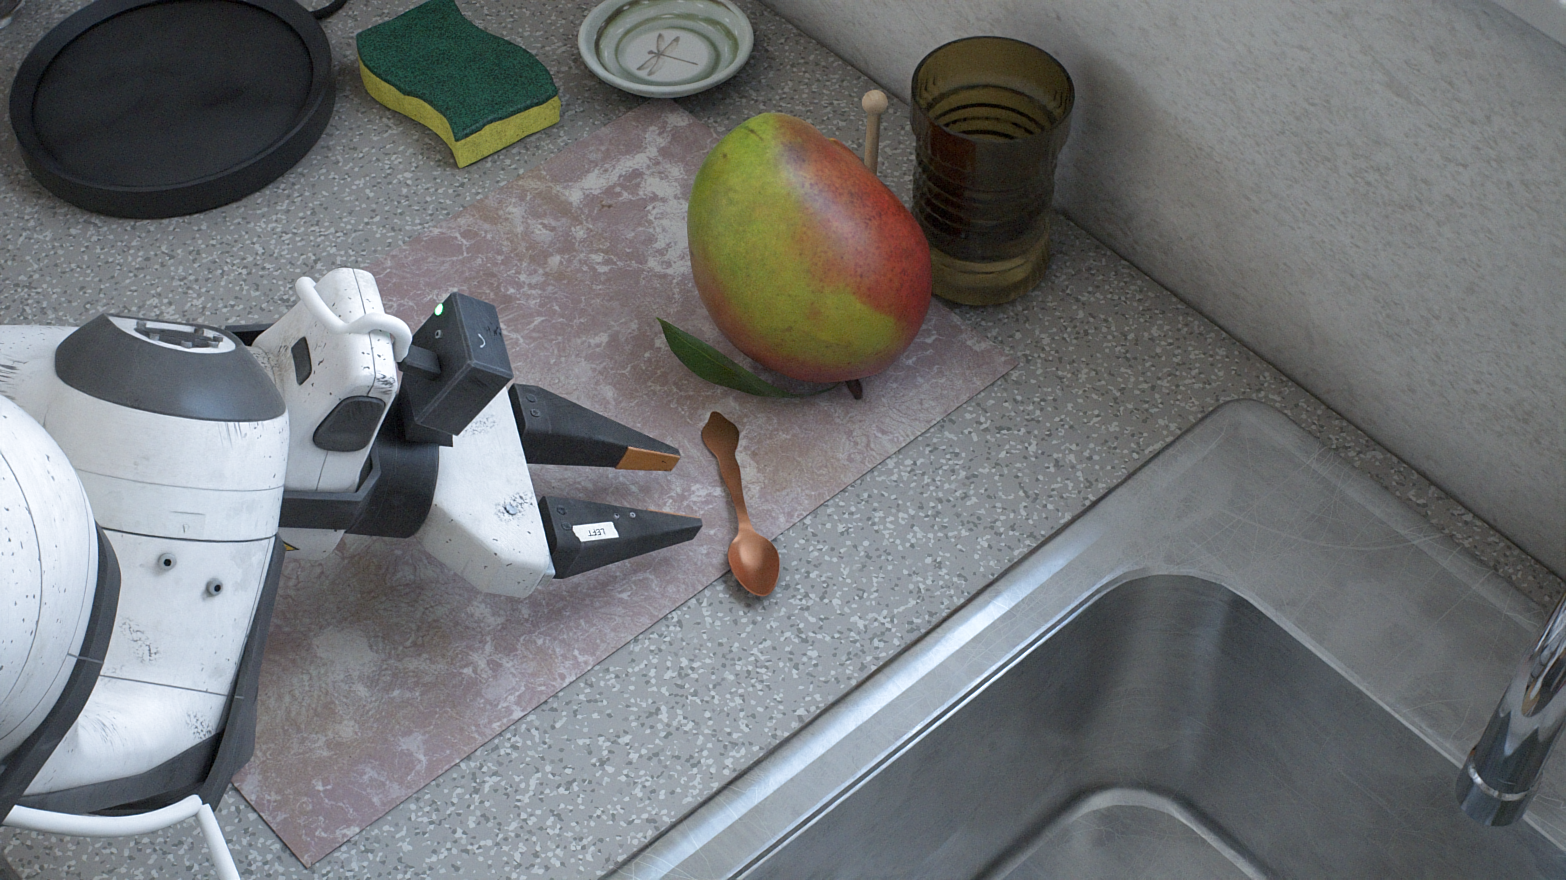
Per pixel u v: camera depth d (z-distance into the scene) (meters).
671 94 1.234
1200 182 1.113
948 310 1.162
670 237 1.195
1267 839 1.128
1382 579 1.052
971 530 1.074
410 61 1.246
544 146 1.241
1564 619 0.671
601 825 0.971
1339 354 1.101
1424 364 1.057
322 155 1.237
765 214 1.048
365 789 0.980
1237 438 1.107
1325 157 1.034
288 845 0.962
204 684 0.826
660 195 1.215
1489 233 0.979
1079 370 1.138
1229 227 1.114
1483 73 0.931
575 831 0.969
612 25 1.285
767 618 1.041
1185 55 1.071
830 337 1.064
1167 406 1.123
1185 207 1.132
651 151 1.237
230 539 0.824
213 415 0.812
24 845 0.960
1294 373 1.136
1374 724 1.021
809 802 0.976
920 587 1.052
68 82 1.254
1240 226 1.108
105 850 0.960
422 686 1.015
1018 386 1.131
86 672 0.654
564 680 1.017
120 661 0.810
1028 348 1.147
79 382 0.812
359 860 0.959
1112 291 1.173
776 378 1.132
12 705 0.607
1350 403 1.115
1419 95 0.967
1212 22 1.044
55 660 0.621
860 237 1.055
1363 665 1.021
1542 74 0.906
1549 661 0.677
